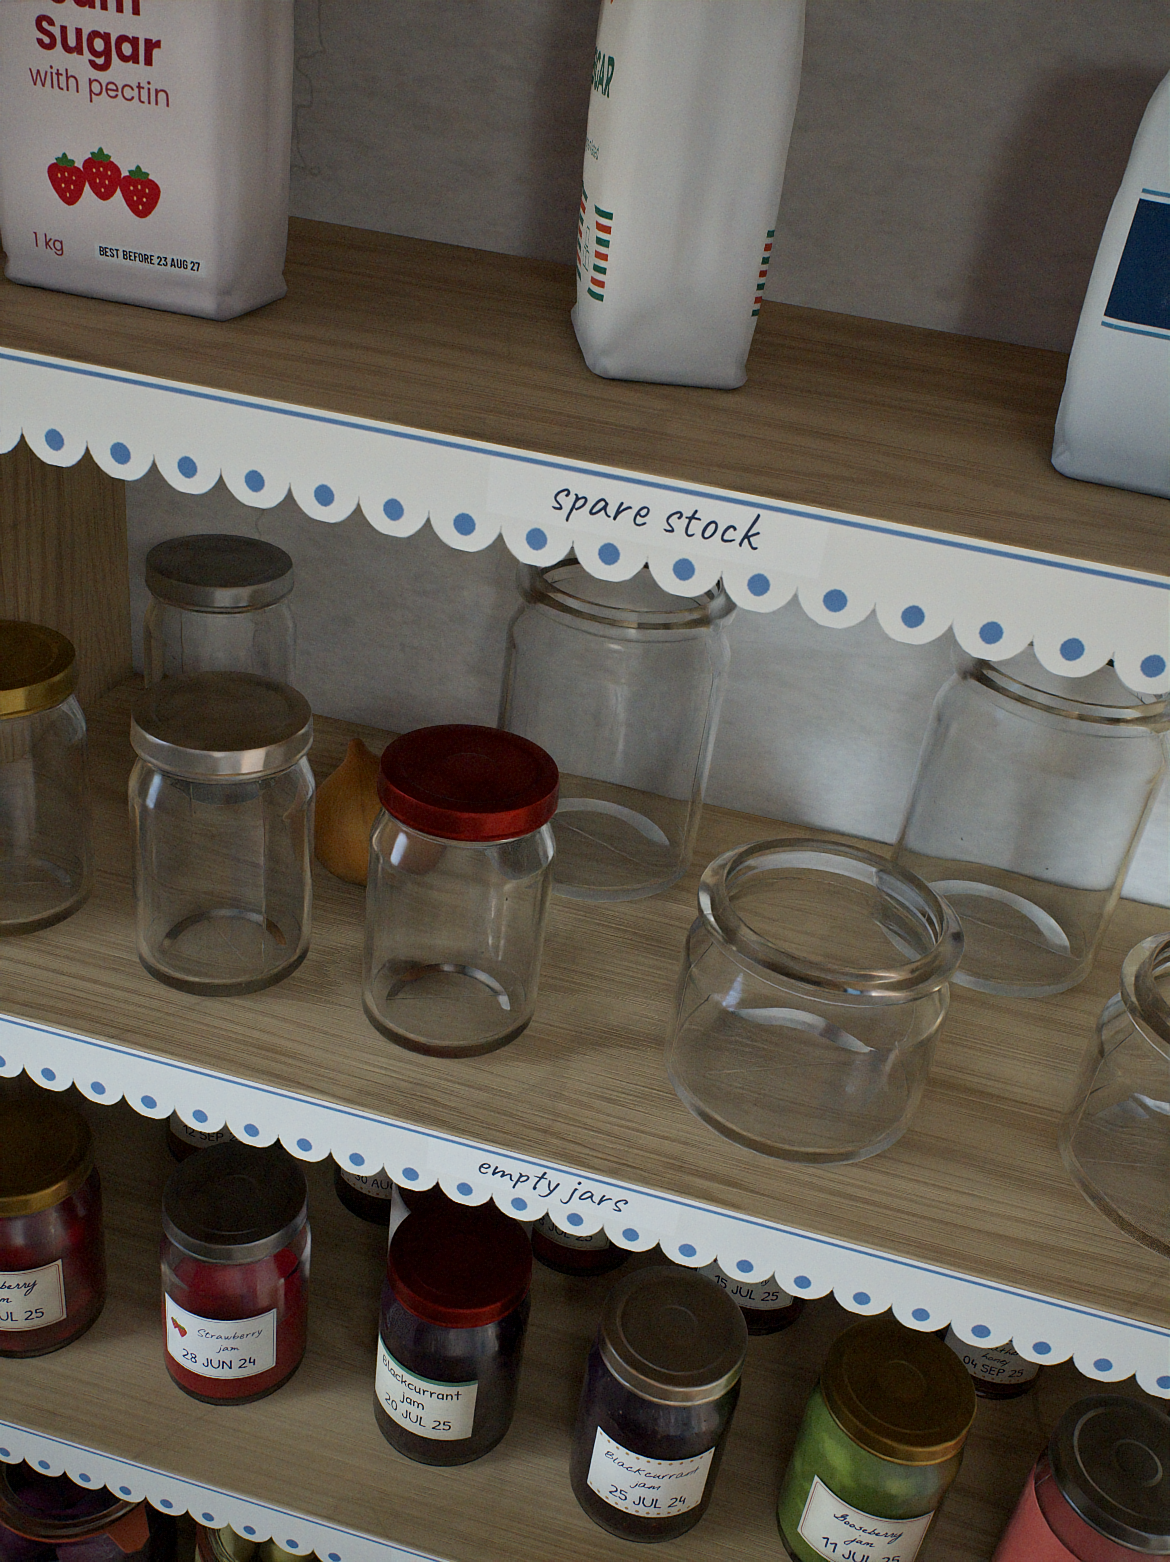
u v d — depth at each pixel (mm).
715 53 433
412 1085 562
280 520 772
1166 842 740
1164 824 736
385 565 770
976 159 611
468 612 771
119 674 821
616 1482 670
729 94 439
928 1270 517
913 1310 528
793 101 448
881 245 636
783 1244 528
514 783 540
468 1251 684
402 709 810
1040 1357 524
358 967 622
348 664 805
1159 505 440
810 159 627
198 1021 579
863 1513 644
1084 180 605
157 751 537
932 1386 651
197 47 442
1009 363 598
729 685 755
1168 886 752
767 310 632
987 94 599
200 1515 705
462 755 553
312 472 426
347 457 421
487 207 670
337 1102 550
